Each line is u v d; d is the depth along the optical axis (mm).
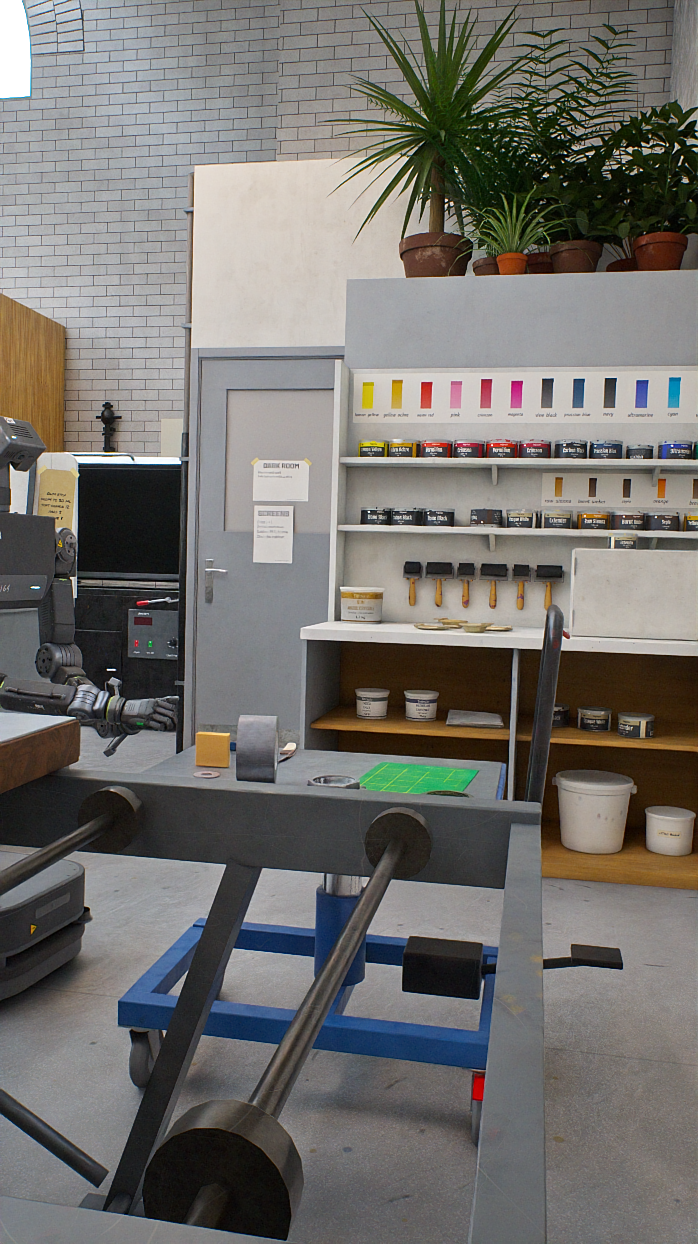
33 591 2406
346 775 1903
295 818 1370
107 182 7870
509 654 3927
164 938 2715
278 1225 534
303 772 2039
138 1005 1893
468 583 3906
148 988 1968
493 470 3802
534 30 6137
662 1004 2388
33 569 2391
